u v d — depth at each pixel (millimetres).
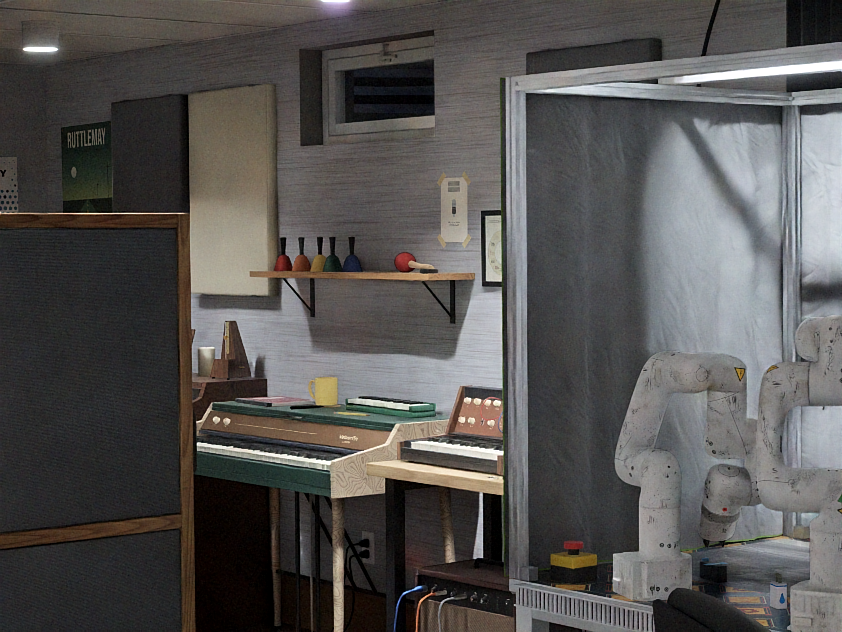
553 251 4129
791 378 3562
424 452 6031
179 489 4508
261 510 7444
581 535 4188
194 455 4572
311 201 7259
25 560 4263
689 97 4305
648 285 4292
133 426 4425
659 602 2691
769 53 3459
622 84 4177
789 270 4537
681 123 4348
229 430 6993
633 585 3787
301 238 7136
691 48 5724
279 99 7403
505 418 4055
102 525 4375
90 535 4357
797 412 4556
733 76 4112
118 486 4404
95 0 6512
